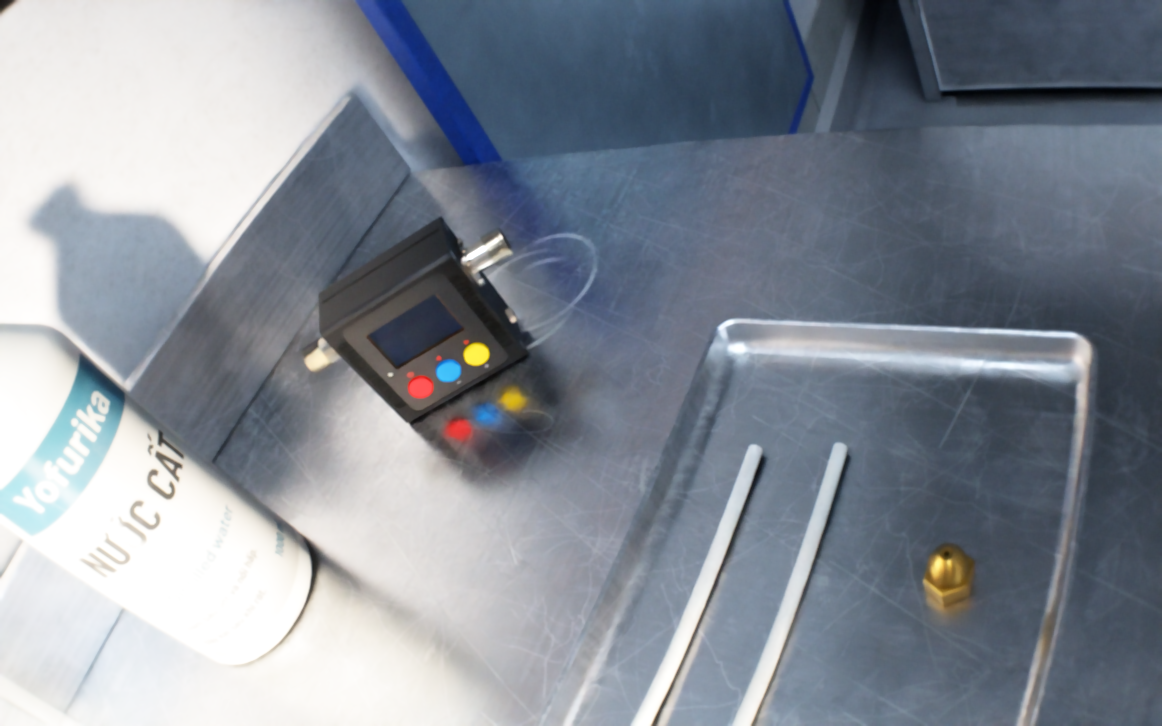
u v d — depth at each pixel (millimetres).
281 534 395
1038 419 260
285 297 562
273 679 368
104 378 329
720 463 327
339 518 423
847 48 1764
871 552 267
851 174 399
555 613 321
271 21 632
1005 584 230
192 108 583
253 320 542
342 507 428
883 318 333
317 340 424
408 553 383
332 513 429
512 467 387
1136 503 219
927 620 238
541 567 340
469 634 334
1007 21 1437
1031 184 331
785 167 429
